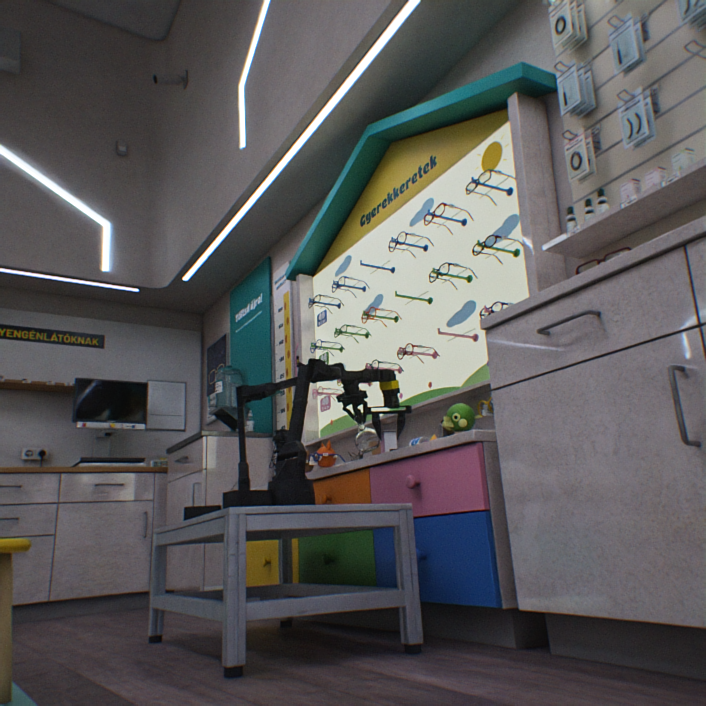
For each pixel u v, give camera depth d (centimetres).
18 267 435.7
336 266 333.3
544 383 159.2
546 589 153.9
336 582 232.6
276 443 299.7
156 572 227.5
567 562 149.5
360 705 113.8
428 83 282.5
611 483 141.6
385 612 216.7
